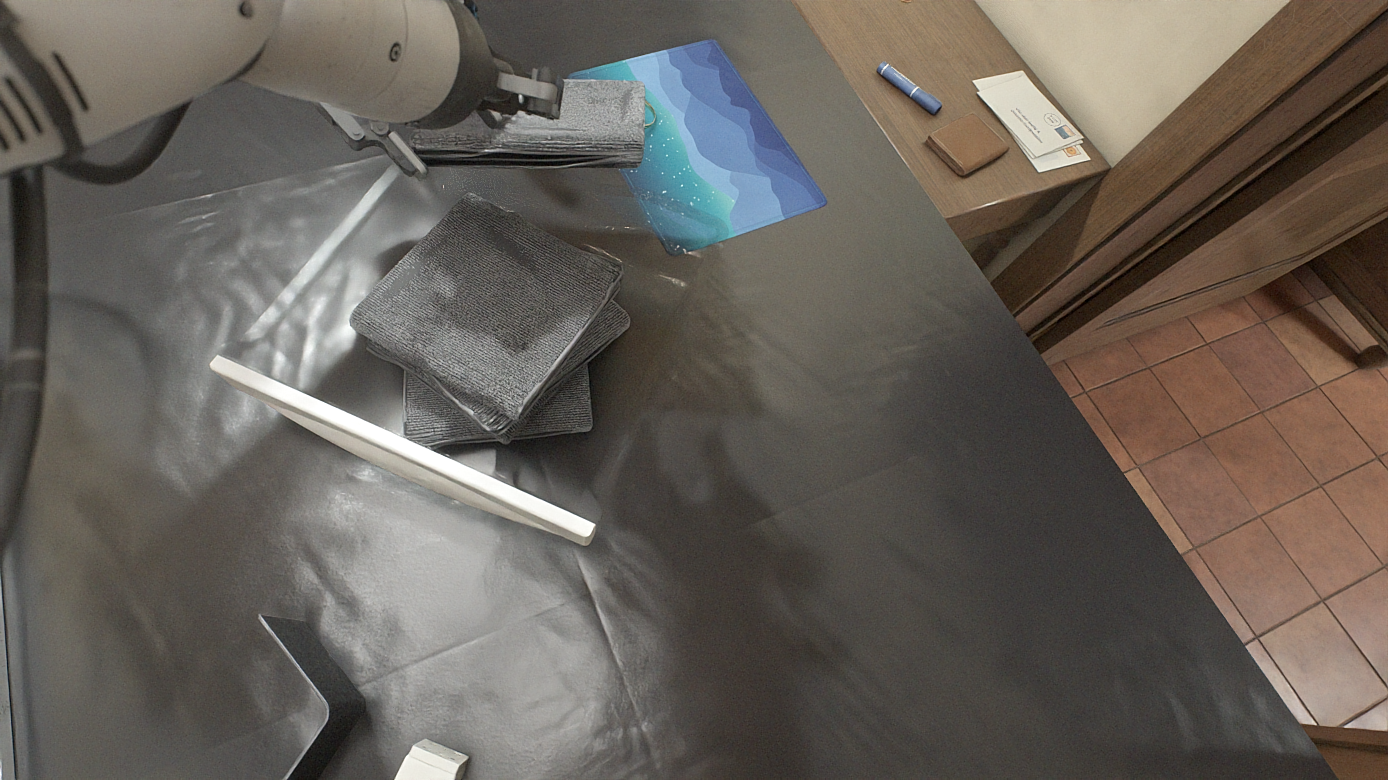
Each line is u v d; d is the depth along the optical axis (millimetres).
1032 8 1132
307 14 229
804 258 842
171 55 162
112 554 619
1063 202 1199
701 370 762
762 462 724
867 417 760
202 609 608
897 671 651
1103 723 652
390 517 659
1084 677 668
